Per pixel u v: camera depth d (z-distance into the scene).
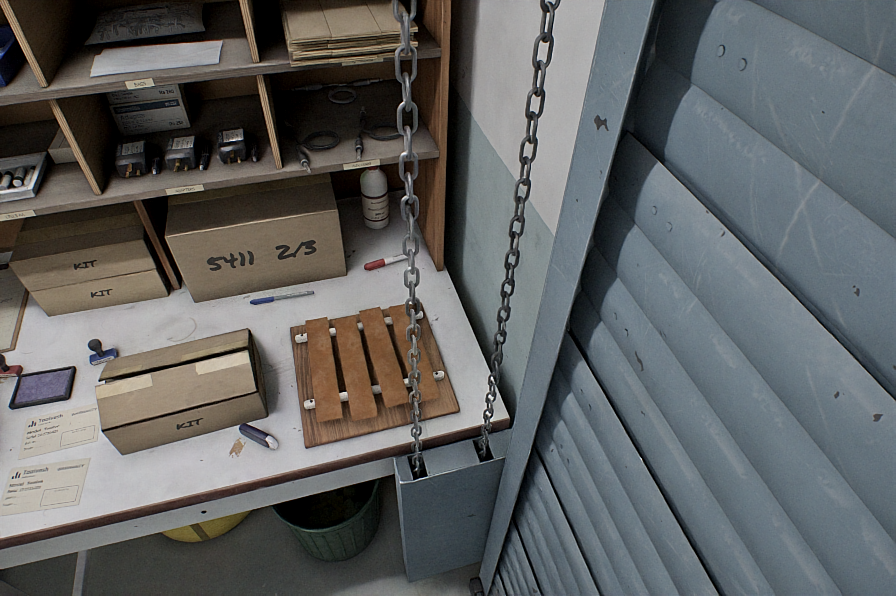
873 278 0.316
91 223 1.166
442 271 1.334
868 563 0.342
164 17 0.937
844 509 0.355
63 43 0.892
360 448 0.997
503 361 1.193
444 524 1.184
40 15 0.817
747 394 0.427
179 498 0.919
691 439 0.510
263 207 1.170
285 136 1.110
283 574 1.600
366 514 1.479
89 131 0.946
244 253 1.181
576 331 0.715
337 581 1.592
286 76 1.235
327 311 1.232
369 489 1.752
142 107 1.071
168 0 1.059
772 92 0.359
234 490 0.948
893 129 0.288
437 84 1.007
